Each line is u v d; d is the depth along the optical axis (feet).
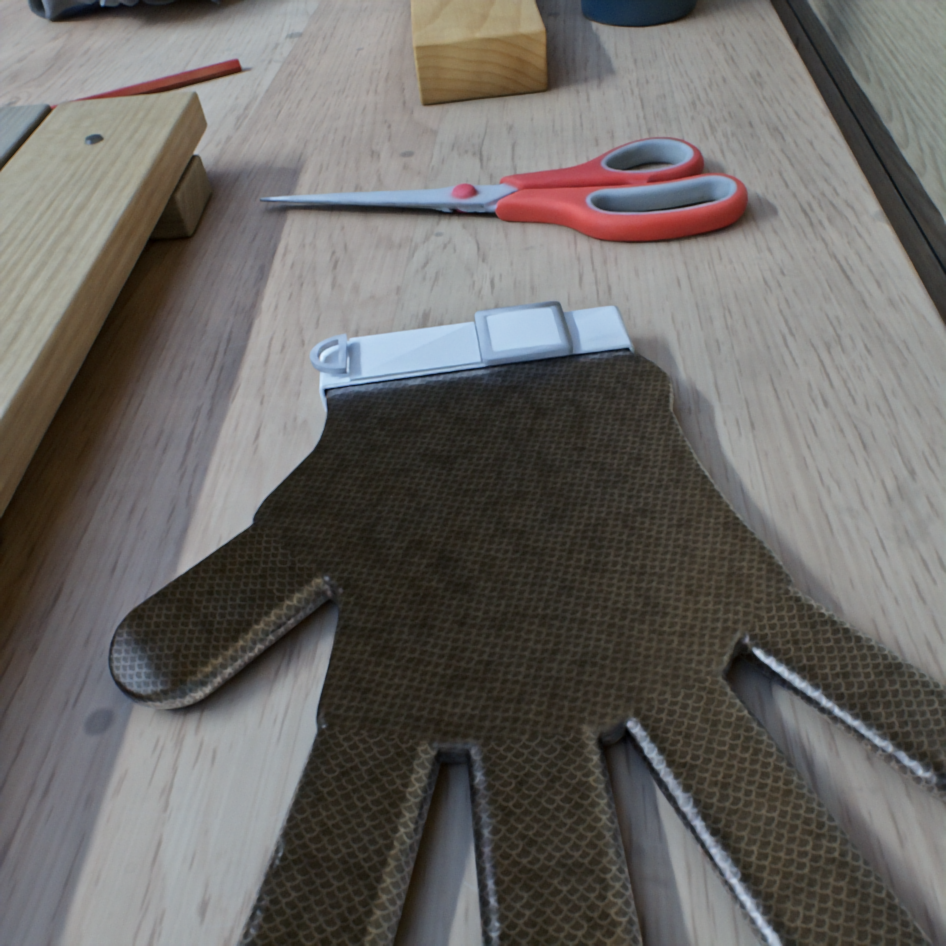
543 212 1.148
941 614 0.680
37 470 0.893
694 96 1.421
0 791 0.639
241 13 1.948
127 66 1.757
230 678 0.693
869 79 1.647
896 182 1.518
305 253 1.163
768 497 0.783
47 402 0.832
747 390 0.889
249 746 0.649
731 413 0.866
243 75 1.665
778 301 0.995
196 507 0.835
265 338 1.028
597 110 1.413
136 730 0.666
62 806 0.627
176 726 0.666
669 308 1.003
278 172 1.347
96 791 0.633
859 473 0.794
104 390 0.981
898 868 0.550
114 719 0.675
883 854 0.556
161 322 1.071
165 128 1.193
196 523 0.819
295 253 1.165
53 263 0.949
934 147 1.361
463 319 1.022
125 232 1.022
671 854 0.567
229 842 0.598
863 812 0.576
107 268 0.971
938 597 0.692
